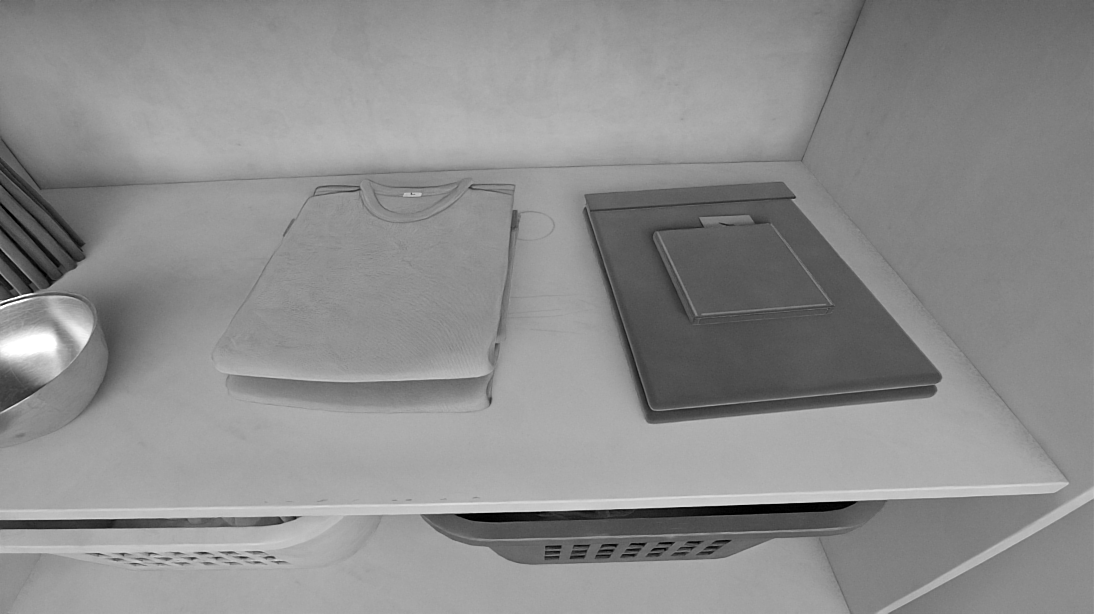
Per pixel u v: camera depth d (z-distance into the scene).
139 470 0.400
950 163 0.471
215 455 0.408
